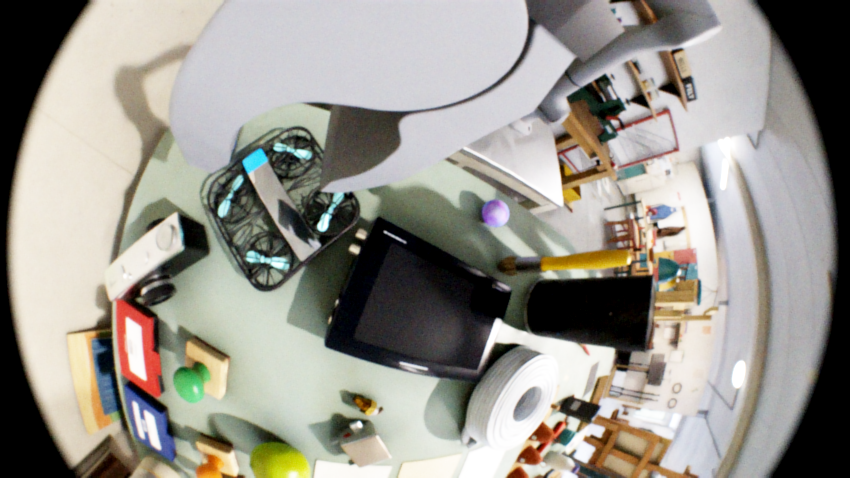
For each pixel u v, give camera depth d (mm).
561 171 1775
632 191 3255
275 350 171
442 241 263
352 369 204
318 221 198
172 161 119
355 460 158
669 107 601
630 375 2438
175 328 114
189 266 131
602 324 193
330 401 187
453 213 274
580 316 225
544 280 321
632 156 1290
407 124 51
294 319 185
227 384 136
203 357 116
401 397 222
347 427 189
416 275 211
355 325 181
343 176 85
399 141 61
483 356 237
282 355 174
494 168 386
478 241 287
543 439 328
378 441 174
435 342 213
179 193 128
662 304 231
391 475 196
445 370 214
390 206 240
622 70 652
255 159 161
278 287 180
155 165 104
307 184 183
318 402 181
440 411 241
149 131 271
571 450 533
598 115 838
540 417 251
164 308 109
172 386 93
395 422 214
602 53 129
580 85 223
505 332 296
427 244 218
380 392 212
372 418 203
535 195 453
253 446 128
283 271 186
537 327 294
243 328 159
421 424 227
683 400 1075
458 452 245
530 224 340
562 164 1916
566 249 390
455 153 366
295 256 193
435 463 225
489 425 207
